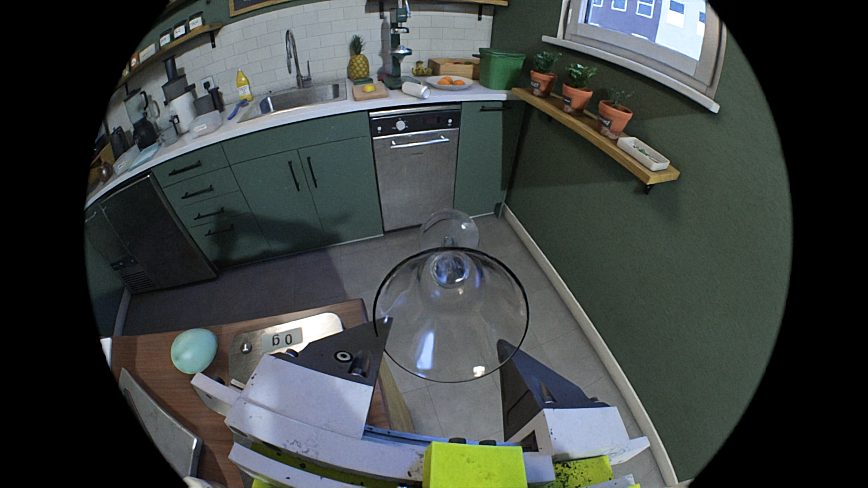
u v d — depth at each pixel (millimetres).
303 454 54
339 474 58
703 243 612
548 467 65
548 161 1334
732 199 486
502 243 1730
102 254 848
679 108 591
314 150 1140
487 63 1183
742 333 450
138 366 222
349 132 1143
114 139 722
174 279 1236
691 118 561
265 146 1034
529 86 1307
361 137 1181
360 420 71
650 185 780
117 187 756
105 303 825
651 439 775
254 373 71
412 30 1343
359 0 1125
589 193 1103
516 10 1174
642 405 875
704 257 612
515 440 97
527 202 1617
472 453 60
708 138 523
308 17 1098
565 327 1294
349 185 1337
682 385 679
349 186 1341
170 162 860
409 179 1422
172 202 983
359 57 1248
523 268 1583
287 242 1443
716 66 417
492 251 1677
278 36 1106
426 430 940
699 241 626
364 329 125
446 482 51
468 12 1340
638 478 673
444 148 1356
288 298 1362
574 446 74
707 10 312
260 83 1248
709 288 597
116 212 780
